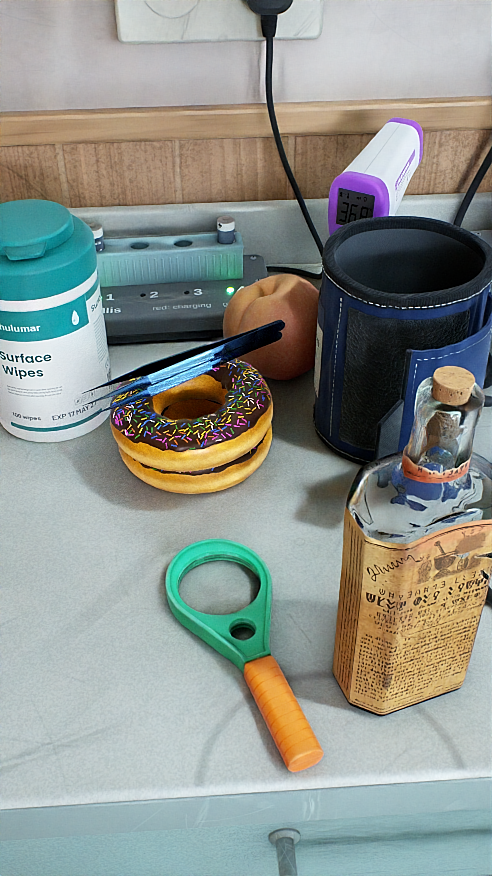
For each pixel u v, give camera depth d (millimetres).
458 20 704
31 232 531
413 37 710
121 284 725
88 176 757
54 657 469
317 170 767
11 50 696
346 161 763
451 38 712
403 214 776
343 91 734
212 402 599
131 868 496
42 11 680
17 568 519
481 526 367
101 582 509
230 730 434
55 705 446
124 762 421
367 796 419
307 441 607
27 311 540
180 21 661
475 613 408
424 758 421
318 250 793
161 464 520
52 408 588
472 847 507
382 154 624
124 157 749
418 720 437
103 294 716
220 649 465
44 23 685
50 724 437
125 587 506
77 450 602
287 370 631
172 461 516
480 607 406
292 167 766
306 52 712
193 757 422
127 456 565
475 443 603
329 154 758
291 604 495
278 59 714
